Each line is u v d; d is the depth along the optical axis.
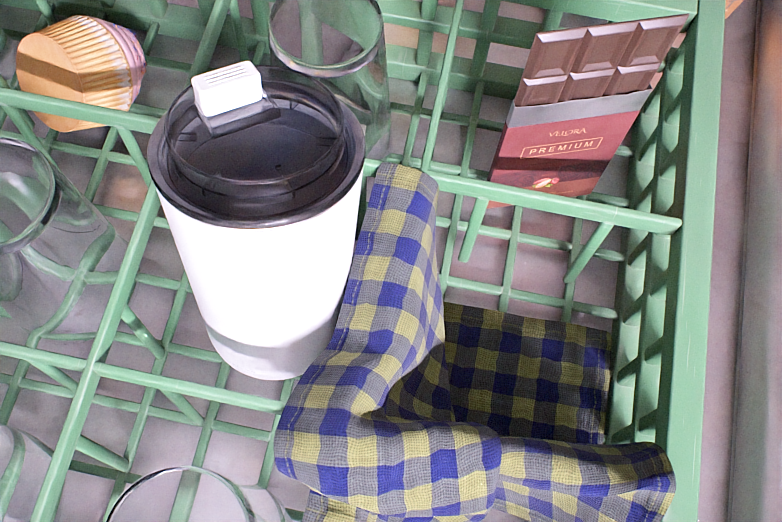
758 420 0.399
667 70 0.430
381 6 0.443
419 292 0.342
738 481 0.397
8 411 0.401
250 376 0.422
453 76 0.480
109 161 0.469
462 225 0.443
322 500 0.302
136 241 0.342
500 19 0.441
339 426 0.298
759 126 0.473
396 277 0.336
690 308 0.334
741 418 0.409
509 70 0.479
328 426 0.299
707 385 0.424
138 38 0.503
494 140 0.479
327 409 0.305
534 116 0.361
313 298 0.332
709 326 0.437
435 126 0.366
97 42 0.421
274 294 0.318
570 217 0.460
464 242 0.413
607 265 0.449
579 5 0.404
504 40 0.440
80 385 0.318
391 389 0.334
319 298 0.335
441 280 0.431
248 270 0.303
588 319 0.437
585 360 0.414
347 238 0.323
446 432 0.310
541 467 0.308
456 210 0.446
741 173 0.473
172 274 0.443
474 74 0.476
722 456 0.410
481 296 0.441
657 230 0.357
